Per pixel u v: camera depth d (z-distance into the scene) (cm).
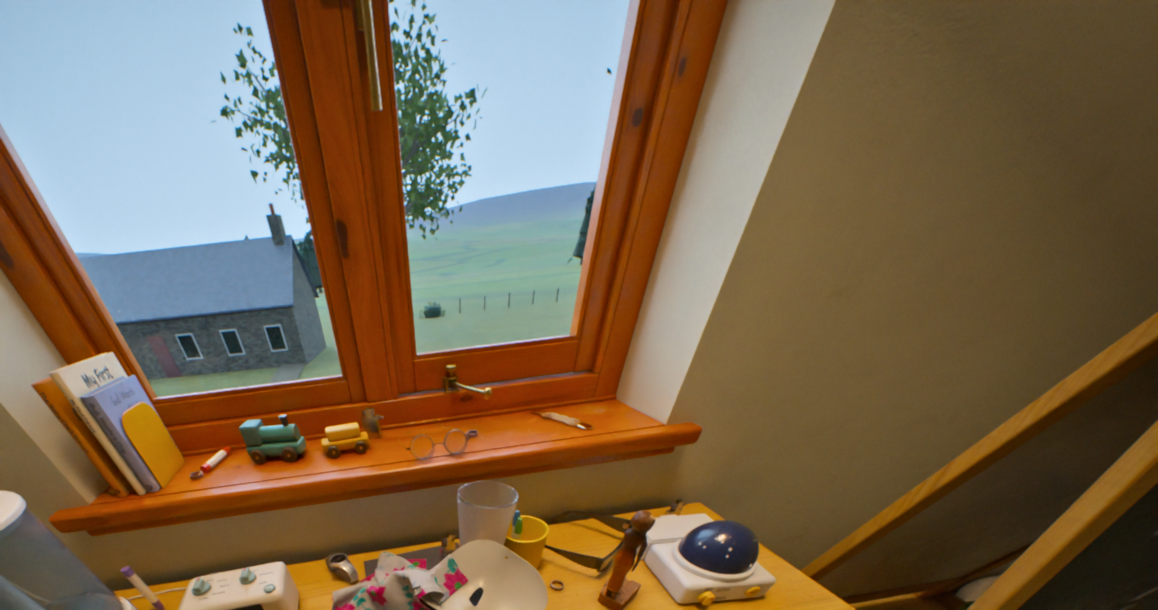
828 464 73.0
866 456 73.0
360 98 42.6
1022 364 63.5
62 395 47.7
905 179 43.1
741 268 47.0
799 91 36.9
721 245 47.1
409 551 66.9
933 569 74.9
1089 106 41.1
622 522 61.9
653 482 69.4
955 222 47.0
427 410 68.9
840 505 82.2
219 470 61.3
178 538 62.3
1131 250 52.8
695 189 49.4
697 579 50.2
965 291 53.3
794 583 53.6
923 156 41.9
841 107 38.2
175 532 61.4
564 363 68.3
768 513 80.4
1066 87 39.7
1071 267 53.2
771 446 67.7
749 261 46.6
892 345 57.4
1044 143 42.8
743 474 71.4
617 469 66.1
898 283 51.1
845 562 65.0
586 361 68.6
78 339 53.9
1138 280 56.1
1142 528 41.4
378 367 62.5
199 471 59.9
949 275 51.4
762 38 39.2
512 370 67.8
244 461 63.5
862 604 88.7
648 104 47.4
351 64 40.9
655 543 57.2
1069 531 39.9
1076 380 38.1
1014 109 40.3
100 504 55.2
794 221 44.4
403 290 57.0
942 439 72.9
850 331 54.9
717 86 44.5
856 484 78.2
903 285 51.4
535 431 63.1
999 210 46.8
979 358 61.4
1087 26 36.8
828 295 50.8
